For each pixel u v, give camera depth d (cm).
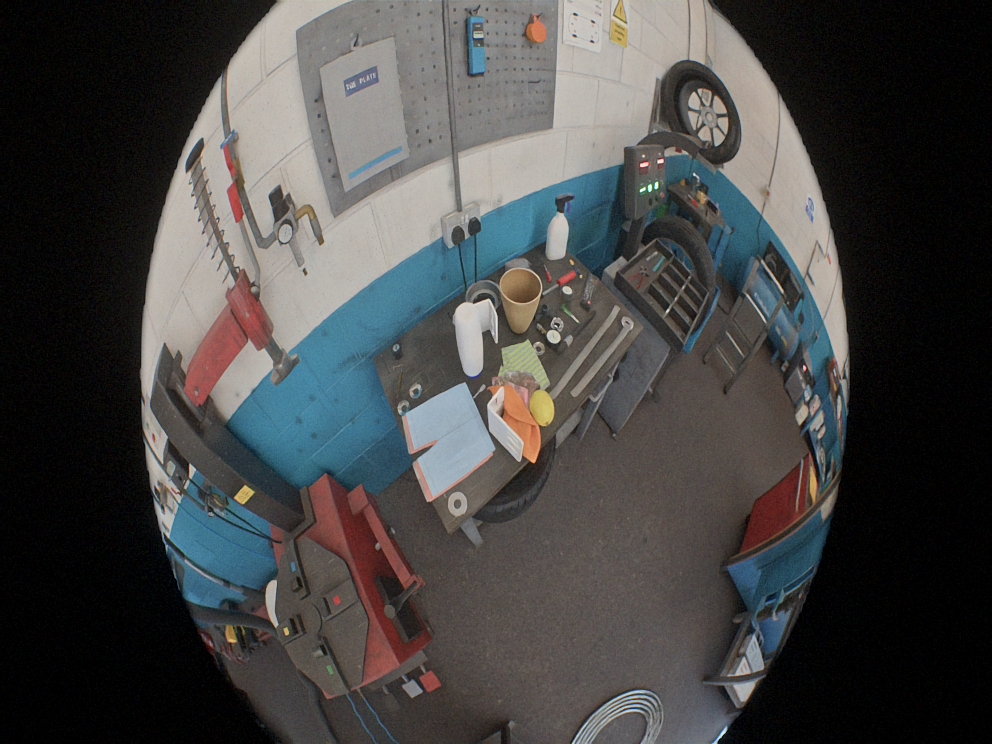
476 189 88.1
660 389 189.1
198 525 48.5
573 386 88.2
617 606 121.9
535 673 107.7
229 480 50.0
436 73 51.8
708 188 211.0
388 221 73.6
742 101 104.7
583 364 92.2
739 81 87.5
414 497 158.8
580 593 128.9
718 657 78.9
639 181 89.9
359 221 66.6
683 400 183.3
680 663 90.8
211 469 41.7
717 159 95.0
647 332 116.3
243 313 40.4
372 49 35.0
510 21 49.5
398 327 100.6
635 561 133.5
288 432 84.0
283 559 73.2
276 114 30.4
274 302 57.8
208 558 57.0
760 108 78.2
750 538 99.3
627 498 153.1
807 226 81.1
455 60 51.9
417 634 95.6
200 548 49.9
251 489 59.9
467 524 90.6
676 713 68.1
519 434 78.5
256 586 105.8
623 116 107.6
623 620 117.0
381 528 113.6
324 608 62.9
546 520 151.1
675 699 76.0
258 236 40.6
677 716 65.9
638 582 126.8
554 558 140.2
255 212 40.2
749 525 109.4
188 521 40.4
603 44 70.1
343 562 77.3
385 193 67.6
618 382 150.2
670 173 188.9
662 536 138.0
